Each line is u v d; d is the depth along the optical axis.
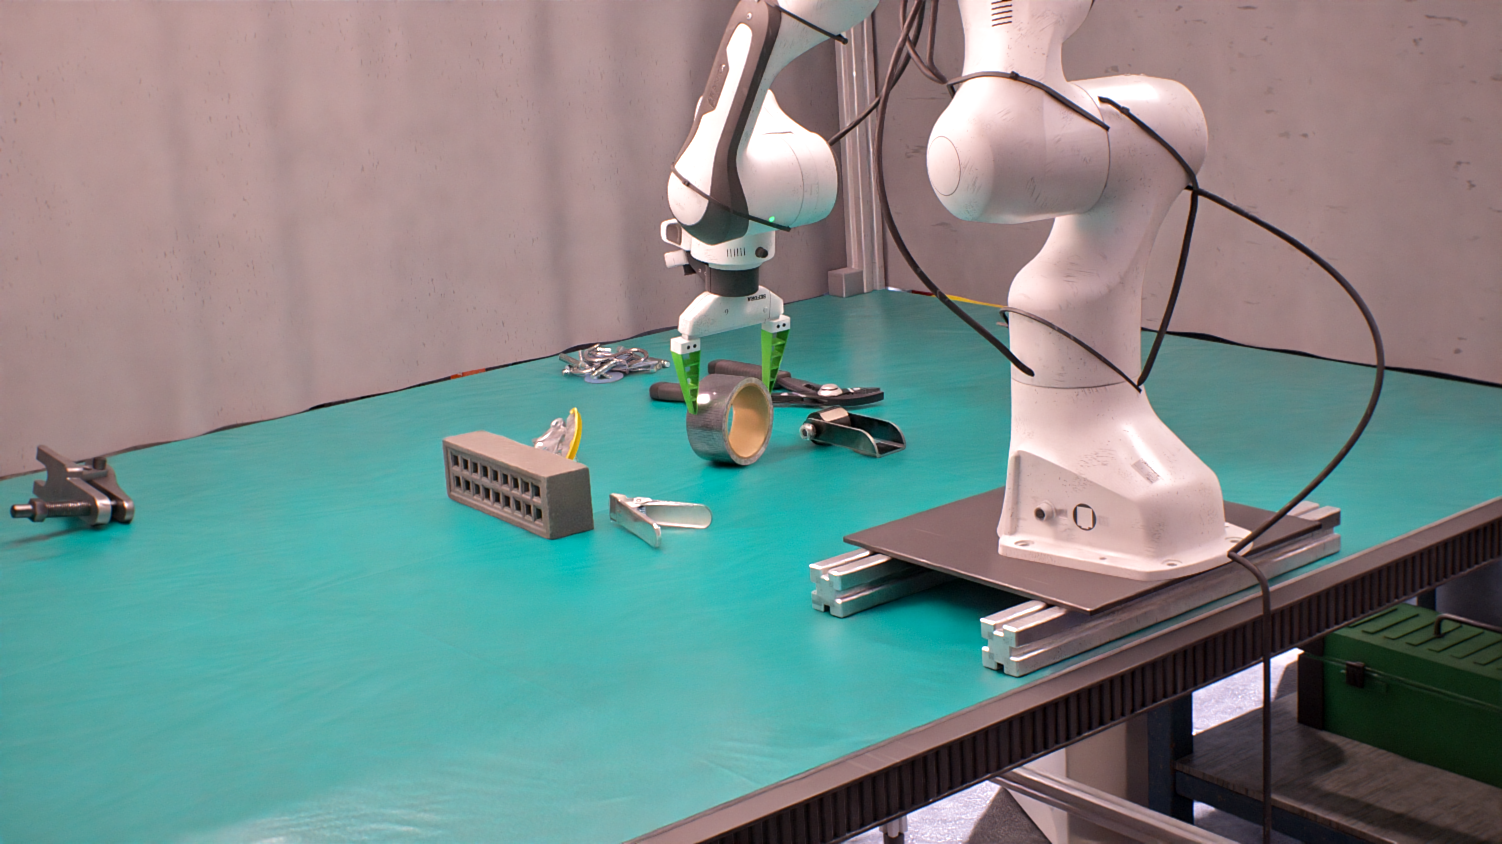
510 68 2.836
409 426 2.601
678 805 1.497
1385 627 3.187
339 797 1.547
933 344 2.851
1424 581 1.945
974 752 1.608
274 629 1.911
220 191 2.610
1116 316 1.797
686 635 1.830
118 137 2.518
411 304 2.797
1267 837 1.785
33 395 2.500
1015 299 1.824
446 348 2.845
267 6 2.612
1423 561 1.940
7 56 2.422
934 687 1.679
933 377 2.672
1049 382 1.811
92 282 2.523
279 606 1.973
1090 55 2.861
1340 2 2.519
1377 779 3.059
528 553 2.081
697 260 2.311
